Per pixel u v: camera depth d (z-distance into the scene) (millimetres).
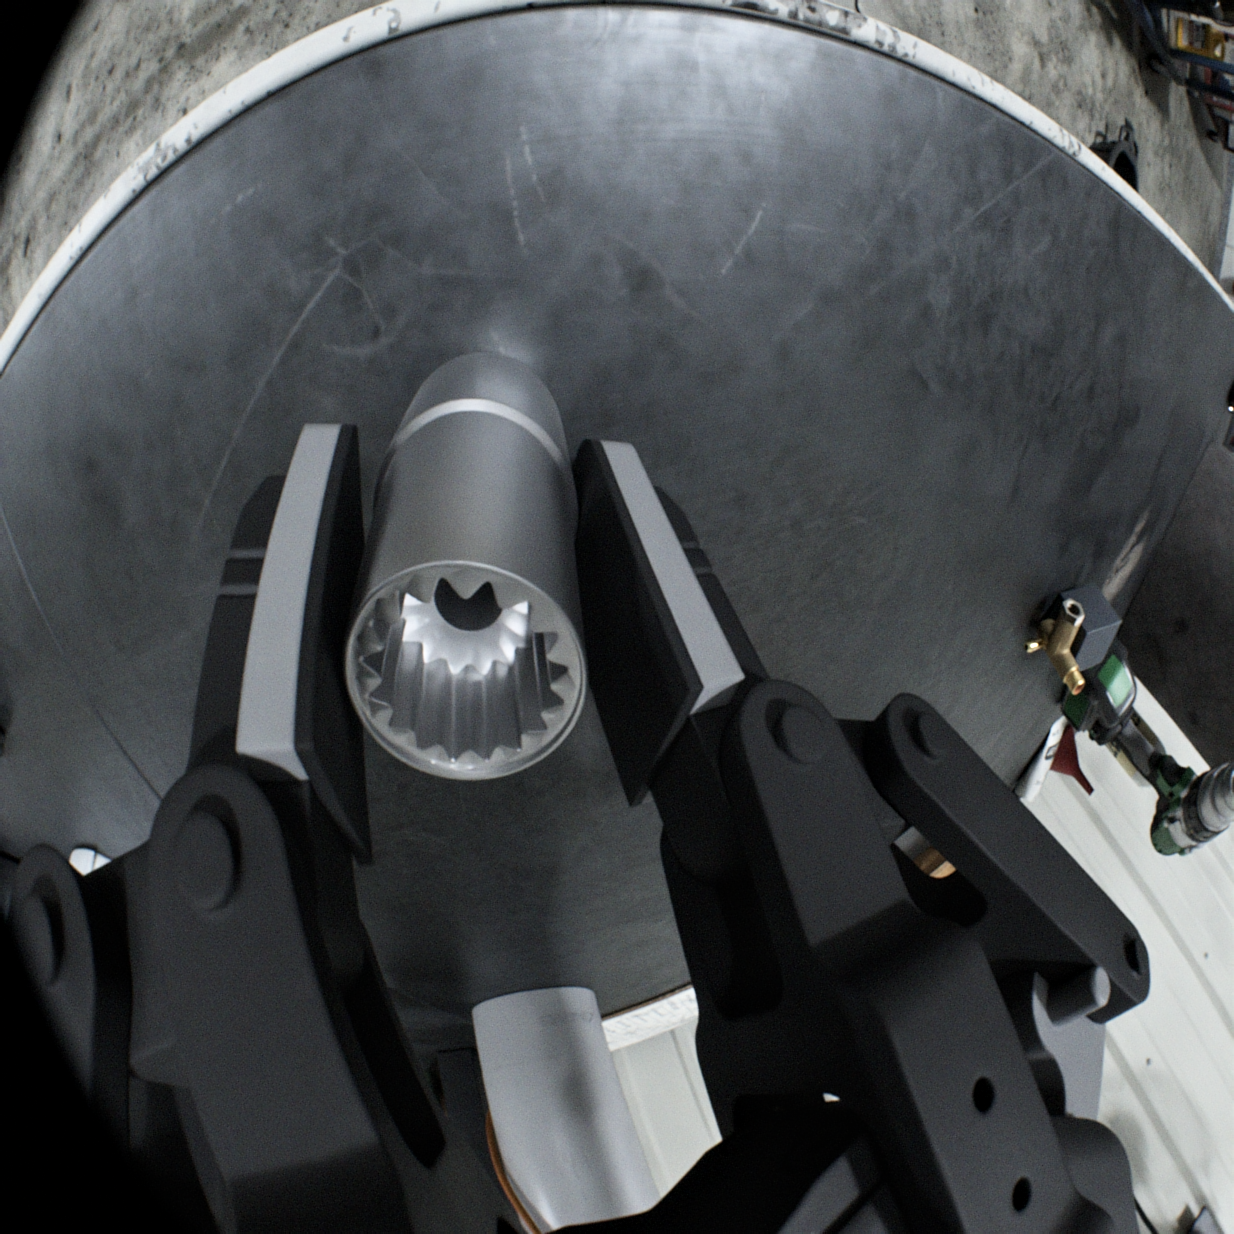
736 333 81
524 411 53
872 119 69
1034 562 192
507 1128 143
